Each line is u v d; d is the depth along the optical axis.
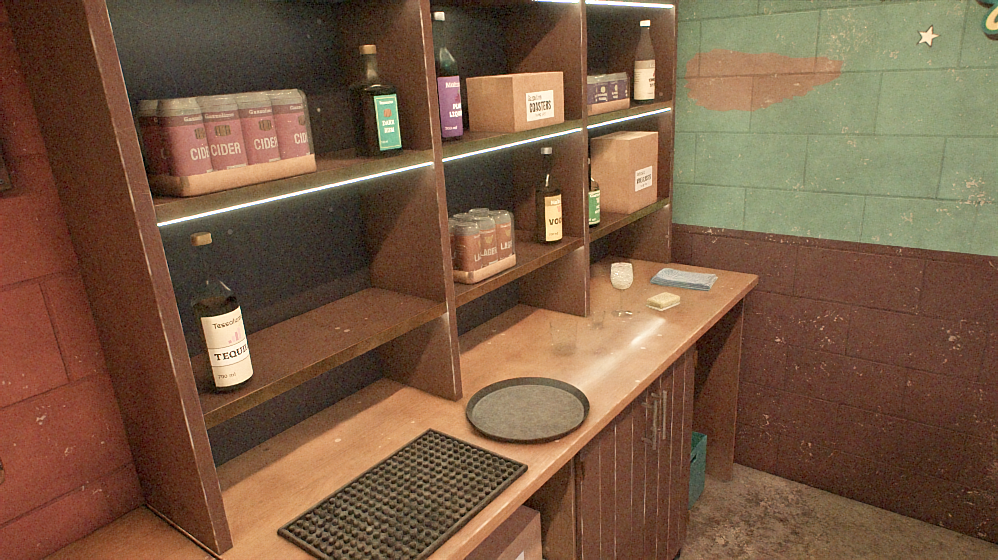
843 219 2.315
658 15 2.343
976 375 2.209
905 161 2.150
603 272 2.564
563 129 1.850
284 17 1.400
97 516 1.265
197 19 1.255
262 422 1.517
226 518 1.169
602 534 1.718
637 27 2.402
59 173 1.093
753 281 2.387
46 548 1.201
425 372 1.689
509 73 2.031
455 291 1.638
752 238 2.531
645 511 1.945
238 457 1.473
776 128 2.360
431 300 1.586
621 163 2.264
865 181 2.238
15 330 1.108
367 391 1.737
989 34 1.927
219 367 1.159
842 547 2.356
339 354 1.321
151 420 1.175
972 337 2.183
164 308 1.020
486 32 1.927
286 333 1.440
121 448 1.281
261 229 1.436
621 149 2.249
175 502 1.226
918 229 2.185
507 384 1.706
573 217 2.045
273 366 1.281
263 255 1.450
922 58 2.041
